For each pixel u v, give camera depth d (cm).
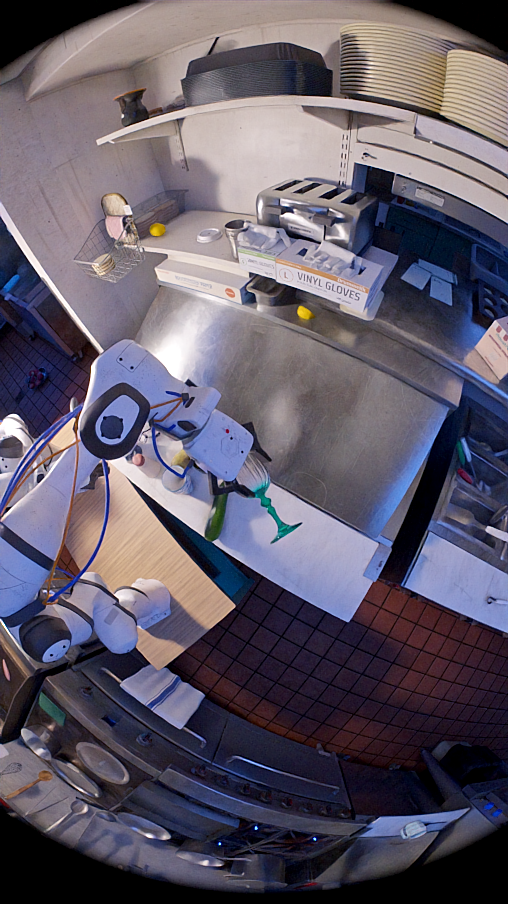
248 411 83.9
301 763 73.8
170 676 105.7
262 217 59.9
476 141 14.2
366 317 70.7
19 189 36.4
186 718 78.2
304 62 13.2
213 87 20.3
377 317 71.0
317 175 58.2
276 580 72.6
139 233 81.8
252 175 66.9
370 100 20.2
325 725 110.5
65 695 55.1
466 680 109.2
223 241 75.0
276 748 83.4
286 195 52.5
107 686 76.8
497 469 85.5
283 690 124.3
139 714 70.9
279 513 80.1
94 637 106.7
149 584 85.5
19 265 182.0
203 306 87.7
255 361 82.8
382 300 73.9
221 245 73.9
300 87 18.5
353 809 37.7
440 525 79.2
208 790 39.1
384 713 109.5
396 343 72.0
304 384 78.6
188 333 89.6
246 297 79.9
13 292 149.7
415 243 194.1
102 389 33.1
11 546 23.8
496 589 67.4
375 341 72.4
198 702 95.4
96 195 62.9
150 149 63.7
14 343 264.1
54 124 25.9
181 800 33.8
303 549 75.6
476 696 100.4
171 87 34.3
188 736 71.4
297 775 58.5
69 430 118.3
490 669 108.3
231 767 59.5
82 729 47.8
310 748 90.1
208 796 37.3
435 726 96.2
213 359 86.9
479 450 87.0
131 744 51.4
